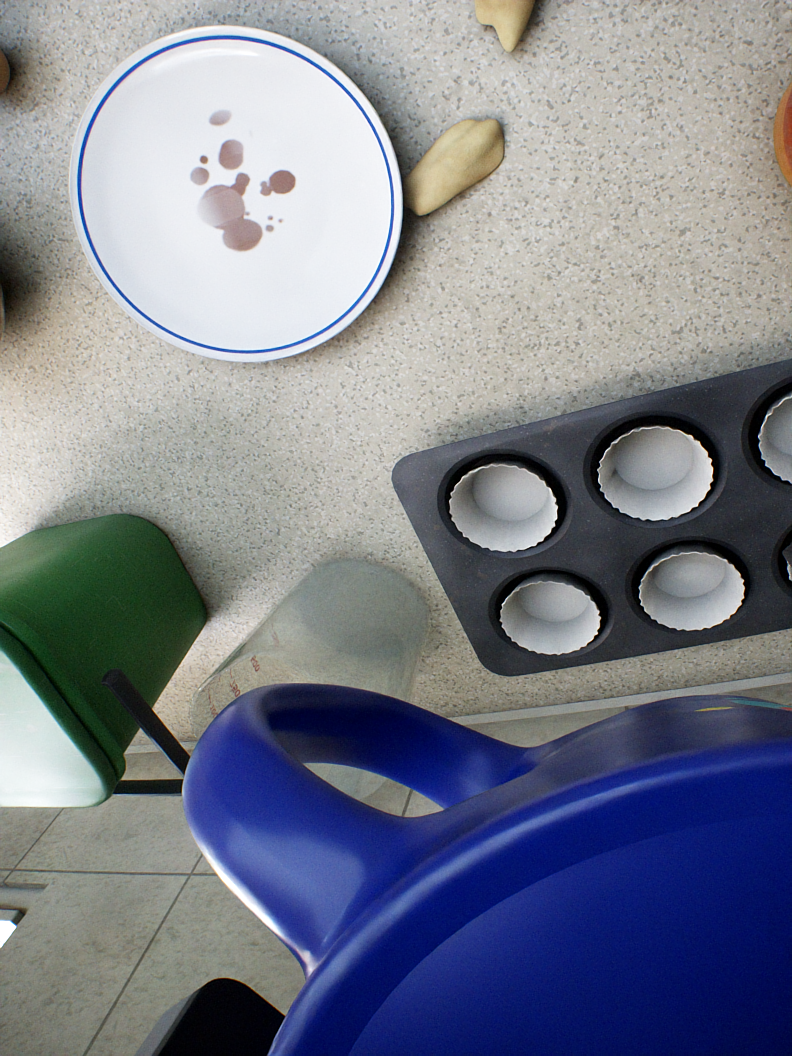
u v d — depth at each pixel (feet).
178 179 1.299
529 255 1.305
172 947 1.412
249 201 1.304
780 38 1.066
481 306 1.364
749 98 1.120
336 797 0.219
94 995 1.334
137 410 1.582
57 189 1.356
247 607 1.815
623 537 1.462
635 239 1.264
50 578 1.390
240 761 0.235
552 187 1.240
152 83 1.197
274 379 1.499
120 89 1.196
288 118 1.218
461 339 1.402
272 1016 0.234
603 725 0.368
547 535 1.506
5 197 1.378
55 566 1.431
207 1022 0.213
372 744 0.398
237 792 0.227
